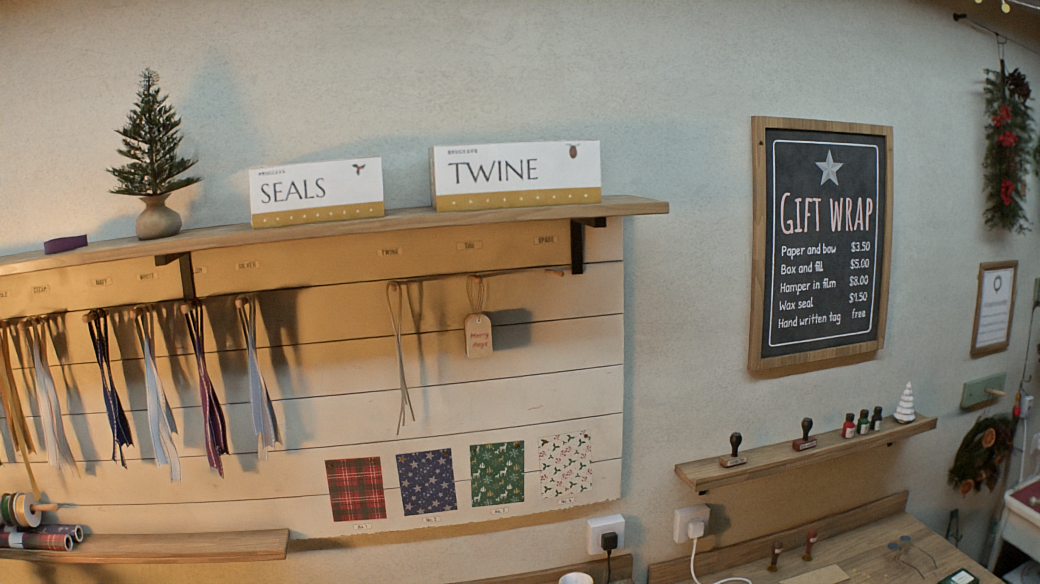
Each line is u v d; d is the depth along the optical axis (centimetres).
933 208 148.5
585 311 132.2
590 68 123.2
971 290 158.2
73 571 124.2
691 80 127.7
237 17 107.5
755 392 147.9
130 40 103.7
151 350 111.6
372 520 133.5
